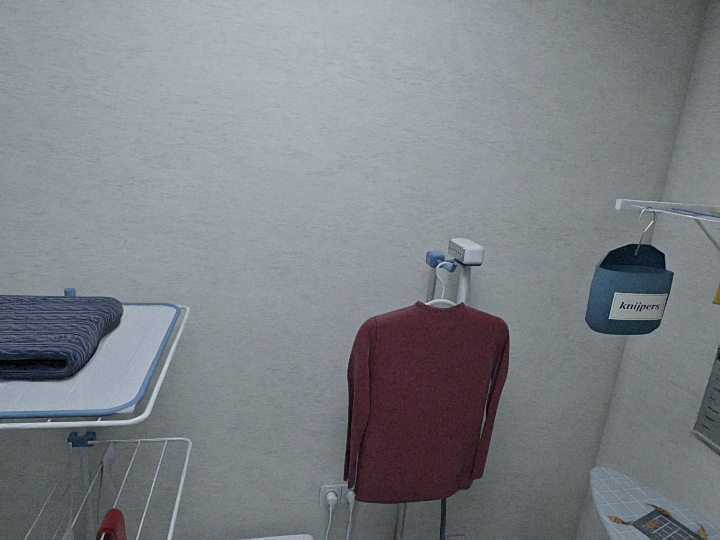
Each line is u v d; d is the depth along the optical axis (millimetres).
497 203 1460
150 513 1513
